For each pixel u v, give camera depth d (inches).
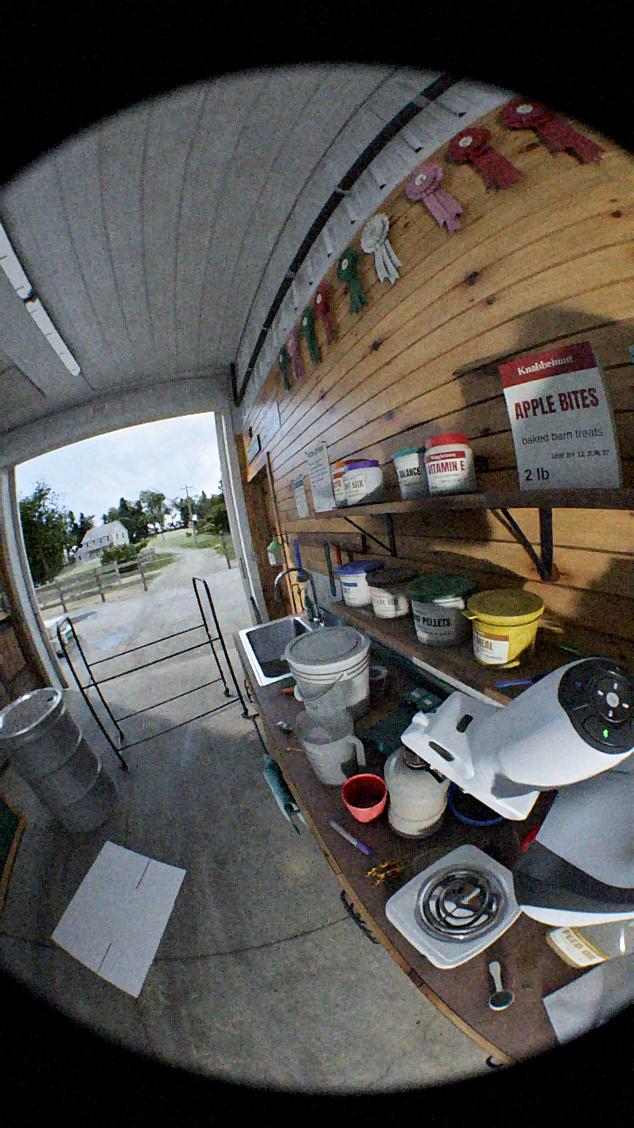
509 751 6.38
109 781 53.16
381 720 36.09
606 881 2.08
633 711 4.07
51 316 33.20
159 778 62.66
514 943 6.31
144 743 77.46
